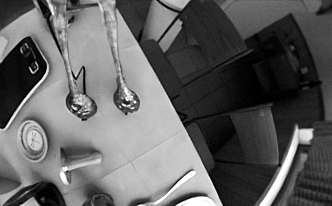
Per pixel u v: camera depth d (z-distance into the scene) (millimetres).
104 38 253
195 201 260
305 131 502
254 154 454
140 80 269
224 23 360
